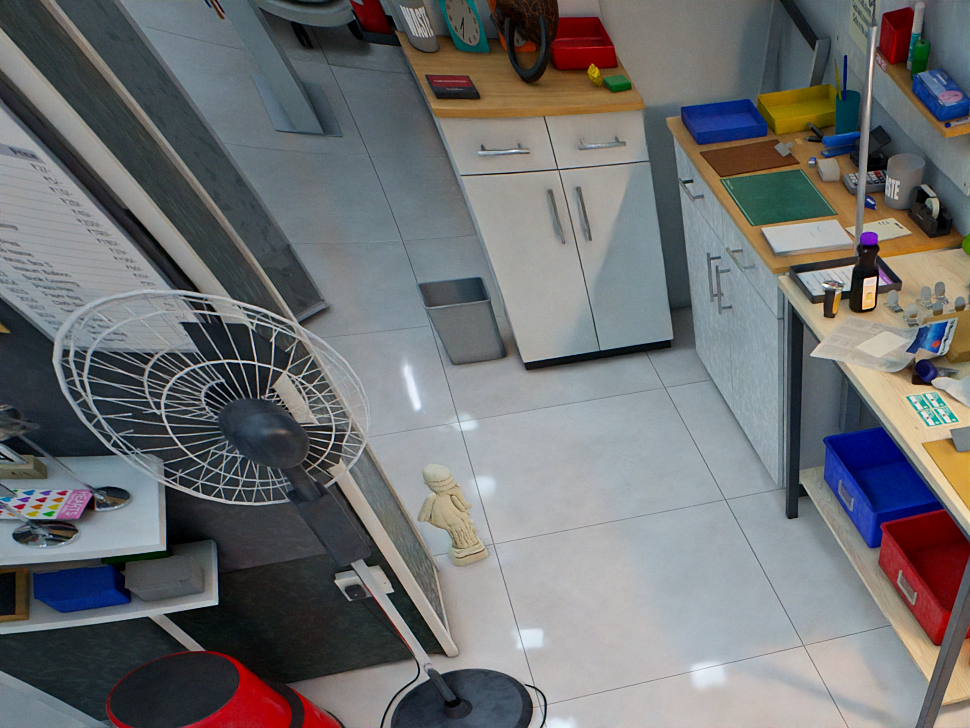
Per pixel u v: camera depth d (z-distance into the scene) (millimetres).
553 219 2915
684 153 2655
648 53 2986
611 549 2807
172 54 4598
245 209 3293
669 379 3390
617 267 3113
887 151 2546
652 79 3032
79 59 1601
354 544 1714
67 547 1541
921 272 2179
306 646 2306
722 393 3197
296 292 3504
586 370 3422
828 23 2719
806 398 2595
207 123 3181
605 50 2793
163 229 1450
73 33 1635
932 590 2437
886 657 2542
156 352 1554
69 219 1415
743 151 2562
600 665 2513
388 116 4611
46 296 1479
